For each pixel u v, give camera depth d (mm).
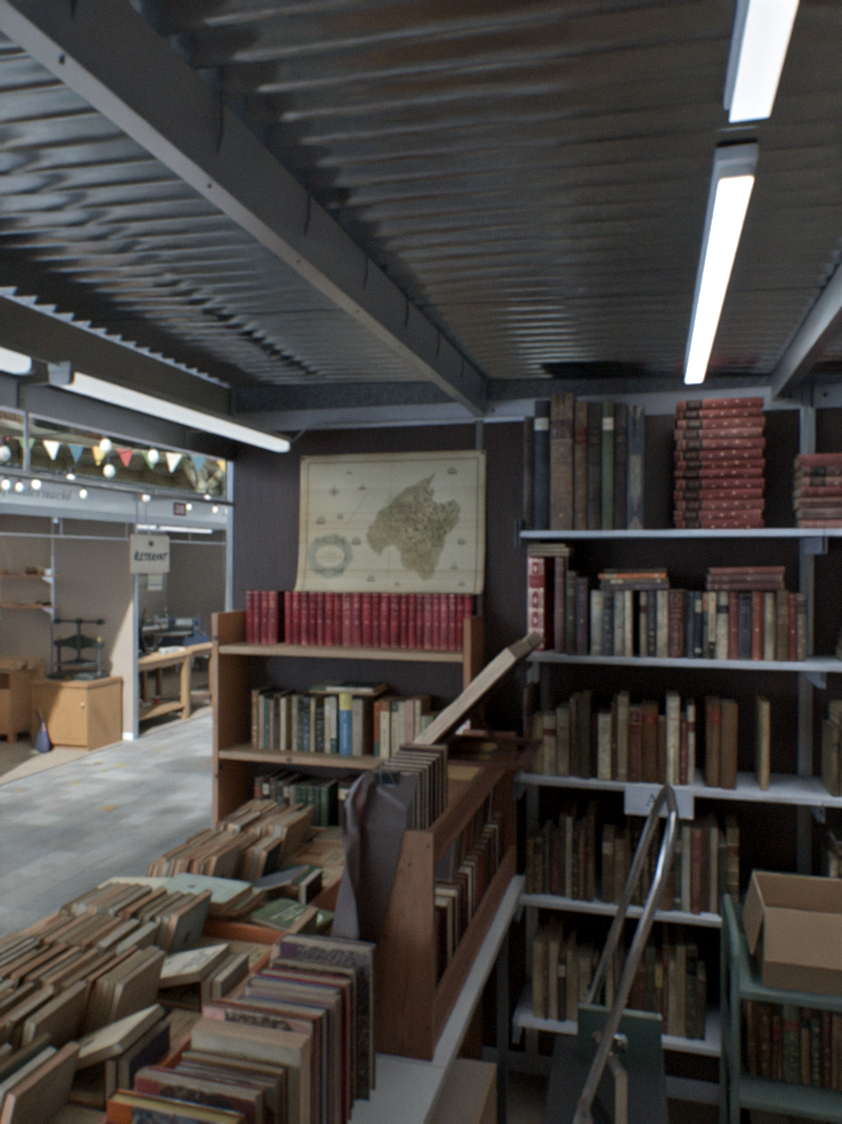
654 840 2615
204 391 3105
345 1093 1513
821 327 1918
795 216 1528
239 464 3272
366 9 1014
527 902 2680
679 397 2824
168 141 1055
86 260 1930
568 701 2936
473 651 2834
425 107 1232
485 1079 2565
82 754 7884
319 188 1463
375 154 1346
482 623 2979
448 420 3034
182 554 14266
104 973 1647
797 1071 2197
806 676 2662
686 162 1355
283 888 2355
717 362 2642
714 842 2567
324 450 3175
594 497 2625
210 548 14121
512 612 2987
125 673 8541
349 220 1606
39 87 1168
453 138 1304
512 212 1583
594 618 2639
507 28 1043
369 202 1516
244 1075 1266
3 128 1341
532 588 2780
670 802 1720
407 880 1725
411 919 1723
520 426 2972
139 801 6349
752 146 1244
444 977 1856
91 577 8640
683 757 2582
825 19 964
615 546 2887
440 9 996
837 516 2456
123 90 964
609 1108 1701
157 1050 1499
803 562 2714
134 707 8522
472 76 1138
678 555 2832
